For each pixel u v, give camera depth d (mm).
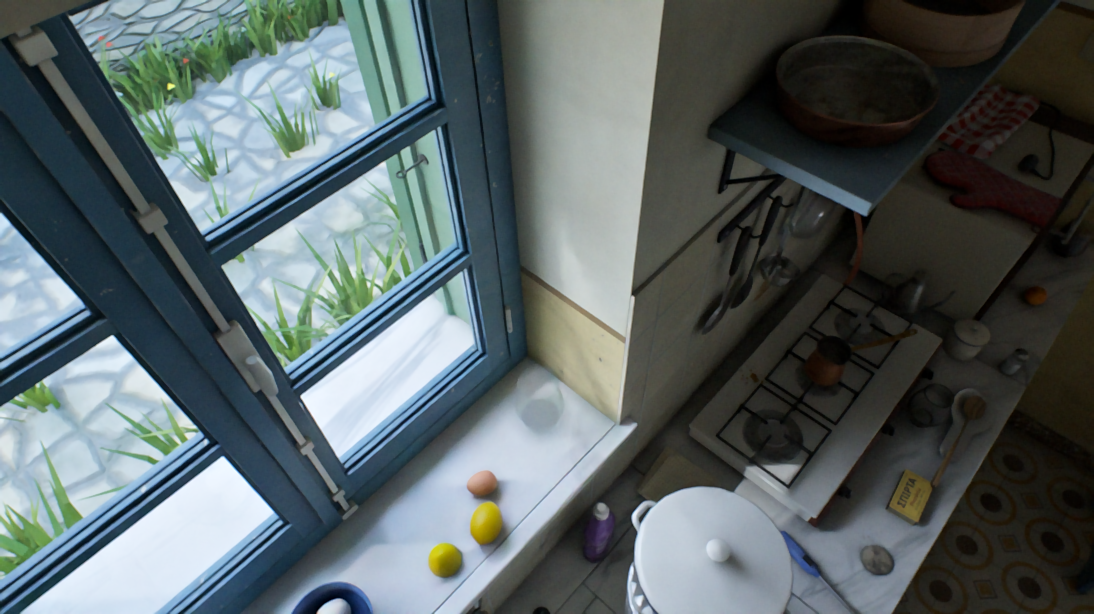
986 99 1801
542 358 1405
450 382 1280
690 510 1068
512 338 1351
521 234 1149
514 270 1214
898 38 961
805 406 1597
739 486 1552
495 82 910
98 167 590
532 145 968
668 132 826
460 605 1144
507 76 912
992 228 1565
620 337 1124
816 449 1514
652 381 1348
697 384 1668
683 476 1563
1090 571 2158
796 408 1579
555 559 1468
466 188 986
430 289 1055
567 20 771
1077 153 1691
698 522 1051
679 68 761
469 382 1317
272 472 1006
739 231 1239
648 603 1029
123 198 621
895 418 1641
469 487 1239
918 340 1697
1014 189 1584
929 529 1476
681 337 1332
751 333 1810
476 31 835
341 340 982
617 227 944
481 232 1074
